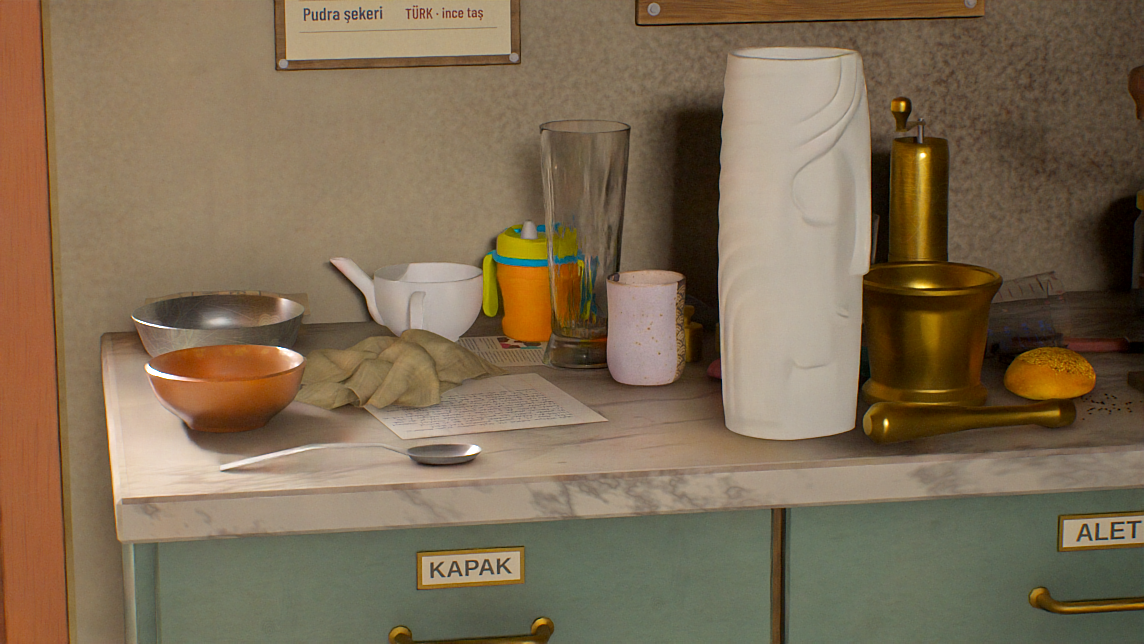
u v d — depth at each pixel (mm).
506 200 2702
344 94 2654
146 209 2643
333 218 2676
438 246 2699
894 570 2229
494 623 2179
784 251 2201
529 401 2370
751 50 2252
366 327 2668
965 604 2246
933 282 2397
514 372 2480
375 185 2676
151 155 2633
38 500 2677
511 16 2661
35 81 2597
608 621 2196
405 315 2562
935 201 2572
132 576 2223
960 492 2198
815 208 2197
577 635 2193
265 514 2103
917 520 2224
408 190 2683
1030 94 2773
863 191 2226
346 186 2672
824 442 2233
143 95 2621
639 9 2671
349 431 2277
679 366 2425
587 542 2179
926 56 2746
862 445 2222
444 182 2688
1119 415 2314
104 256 2645
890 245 2599
